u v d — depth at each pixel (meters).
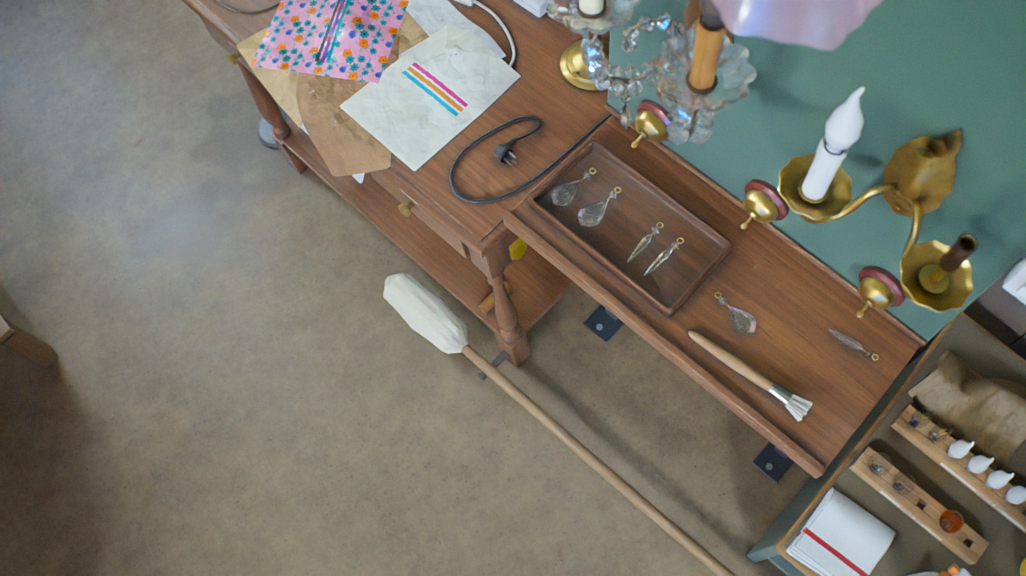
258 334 2.216
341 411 2.124
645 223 1.269
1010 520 1.462
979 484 1.472
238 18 1.650
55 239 2.353
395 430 2.101
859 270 1.135
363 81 1.567
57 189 2.425
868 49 0.819
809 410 1.151
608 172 1.307
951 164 0.841
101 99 2.560
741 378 1.174
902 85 0.820
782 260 1.246
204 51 2.624
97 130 2.510
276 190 2.398
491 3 1.642
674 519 1.994
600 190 1.294
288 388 2.152
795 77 0.936
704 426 2.087
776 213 1.150
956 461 1.492
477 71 1.548
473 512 2.013
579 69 1.542
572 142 1.503
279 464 2.069
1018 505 1.452
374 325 2.220
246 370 2.174
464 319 2.221
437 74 1.553
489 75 1.552
